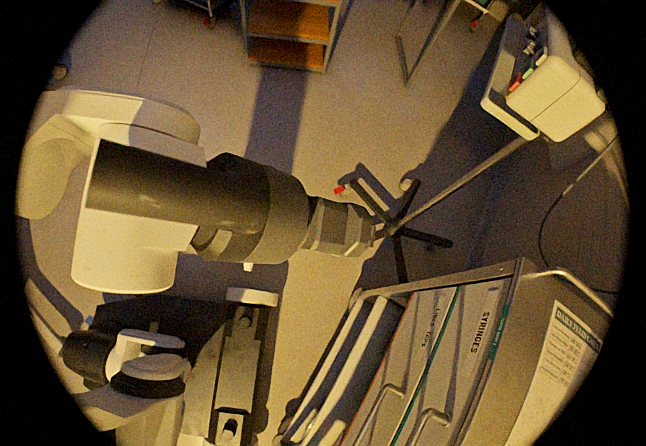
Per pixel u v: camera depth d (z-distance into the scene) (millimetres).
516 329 314
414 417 365
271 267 1185
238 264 1165
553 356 308
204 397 842
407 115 1602
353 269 1246
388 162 1468
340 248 266
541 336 317
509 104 382
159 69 1415
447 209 1439
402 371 473
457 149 1589
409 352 491
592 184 824
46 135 142
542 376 297
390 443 376
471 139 1638
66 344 660
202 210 141
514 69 409
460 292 453
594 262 678
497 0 2107
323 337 1130
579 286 309
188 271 1119
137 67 1396
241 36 1589
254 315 917
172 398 442
